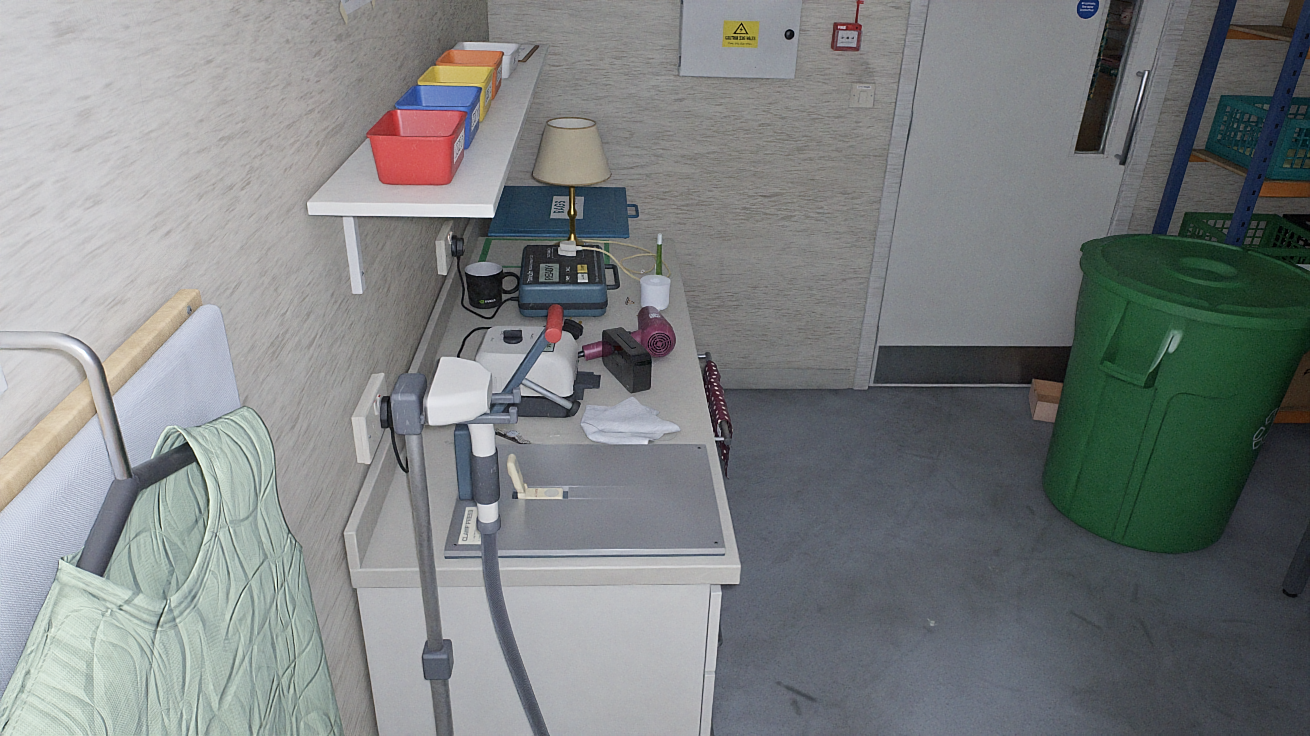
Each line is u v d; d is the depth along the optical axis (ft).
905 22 10.400
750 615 8.537
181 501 2.361
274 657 2.613
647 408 5.993
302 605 2.845
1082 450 9.575
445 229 7.169
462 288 7.499
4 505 1.798
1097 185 11.422
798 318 12.044
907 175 11.232
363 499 4.669
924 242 11.649
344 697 4.513
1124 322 8.795
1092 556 9.474
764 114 10.793
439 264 7.033
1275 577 9.267
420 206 3.872
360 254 4.583
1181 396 8.704
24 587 1.747
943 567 9.242
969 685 7.858
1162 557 9.496
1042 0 10.373
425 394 3.578
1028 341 12.391
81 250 2.211
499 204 10.085
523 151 10.842
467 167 4.386
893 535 9.682
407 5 5.919
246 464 2.384
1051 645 8.314
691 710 5.153
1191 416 8.754
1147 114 10.985
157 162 2.589
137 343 2.345
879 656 8.126
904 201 11.384
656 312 6.891
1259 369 8.398
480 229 9.560
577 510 4.936
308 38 3.920
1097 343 9.150
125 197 2.415
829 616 8.559
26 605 1.753
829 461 10.916
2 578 1.682
